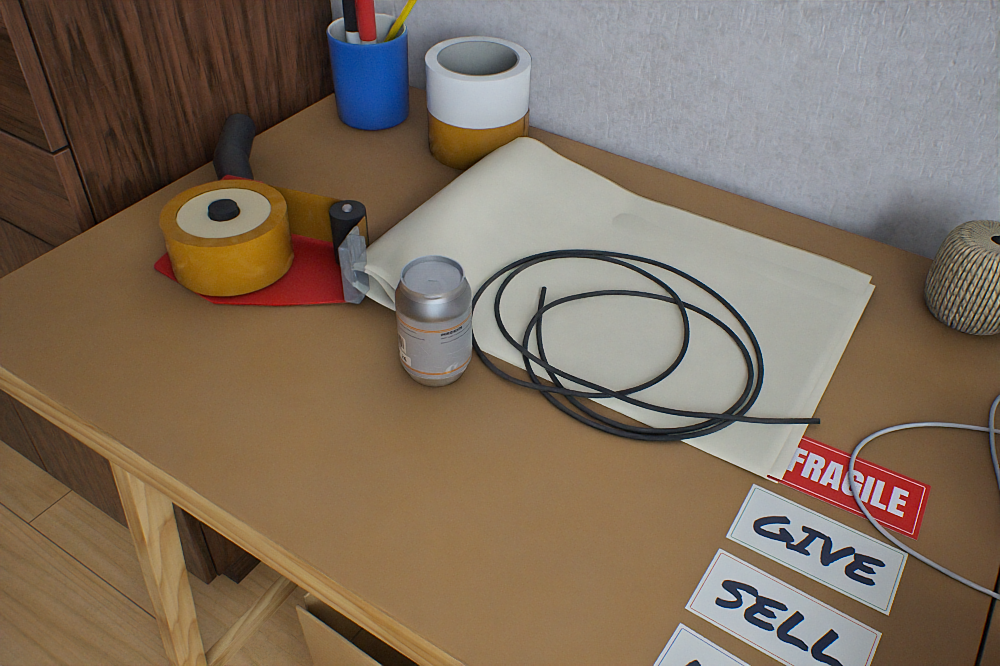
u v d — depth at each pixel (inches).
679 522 21.79
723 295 28.49
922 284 29.30
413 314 23.18
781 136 32.30
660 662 18.99
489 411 24.48
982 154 28.77
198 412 24.20
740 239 30.30
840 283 28.57
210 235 26.91
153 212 31.43
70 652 49.48
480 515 21.81
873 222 32.18
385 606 19.87
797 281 28.70
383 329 26.97
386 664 43.27
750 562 20.97
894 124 29.80
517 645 19.23
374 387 25.08
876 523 21.75
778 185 33.47
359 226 27.64
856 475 23.03
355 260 27.68
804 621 19.81
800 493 22.56
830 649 19.31
